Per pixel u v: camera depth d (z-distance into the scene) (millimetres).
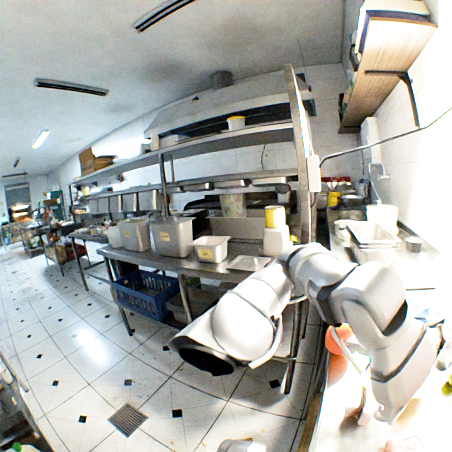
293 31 1604
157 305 1232
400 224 1051
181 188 1585
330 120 2500
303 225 686
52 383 847
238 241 1315
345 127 1937
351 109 1358
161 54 1954
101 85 2315
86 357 1216
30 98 1796
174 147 1243
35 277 2768
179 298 1339
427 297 385
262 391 966
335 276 175
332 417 194
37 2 492
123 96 2902
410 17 265
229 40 1833
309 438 428
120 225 1297
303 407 786
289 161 2933
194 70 2513
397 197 1121
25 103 1841
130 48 1672
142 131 4149
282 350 901
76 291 2372
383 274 131
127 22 1225
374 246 612
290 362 848
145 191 1723
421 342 105
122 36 1417
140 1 993
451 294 341
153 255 1186
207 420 786
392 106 938
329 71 2285
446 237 509
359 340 134
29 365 925
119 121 4086
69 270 3161
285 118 2761
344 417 186
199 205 3261
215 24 1513
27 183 6922
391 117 1007
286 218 1445
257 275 259
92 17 985
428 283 443
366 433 140
